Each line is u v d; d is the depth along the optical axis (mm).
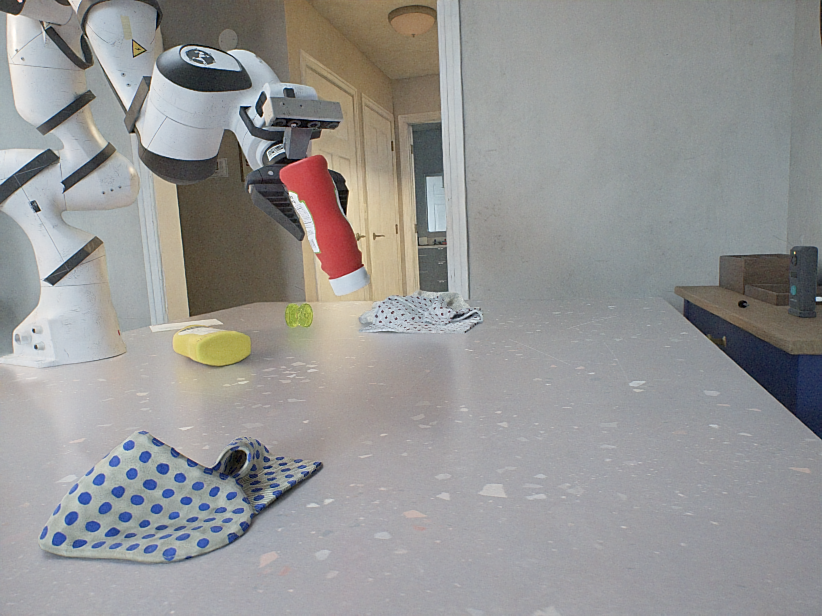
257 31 3112
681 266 1623
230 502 404
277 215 633
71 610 304
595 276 1688
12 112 2155
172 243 2128
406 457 493
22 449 562
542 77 1649
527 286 1744
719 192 1572
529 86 1662
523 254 1734
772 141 1522
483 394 675
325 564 336
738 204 1564
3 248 2258
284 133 664
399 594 304
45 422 649
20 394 787
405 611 290
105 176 1002
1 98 2159
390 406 645
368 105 4389
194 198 3358
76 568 345
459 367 819
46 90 913
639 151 1610
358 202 4161
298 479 446
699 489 407
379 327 1201
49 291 987
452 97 1713
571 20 1608
